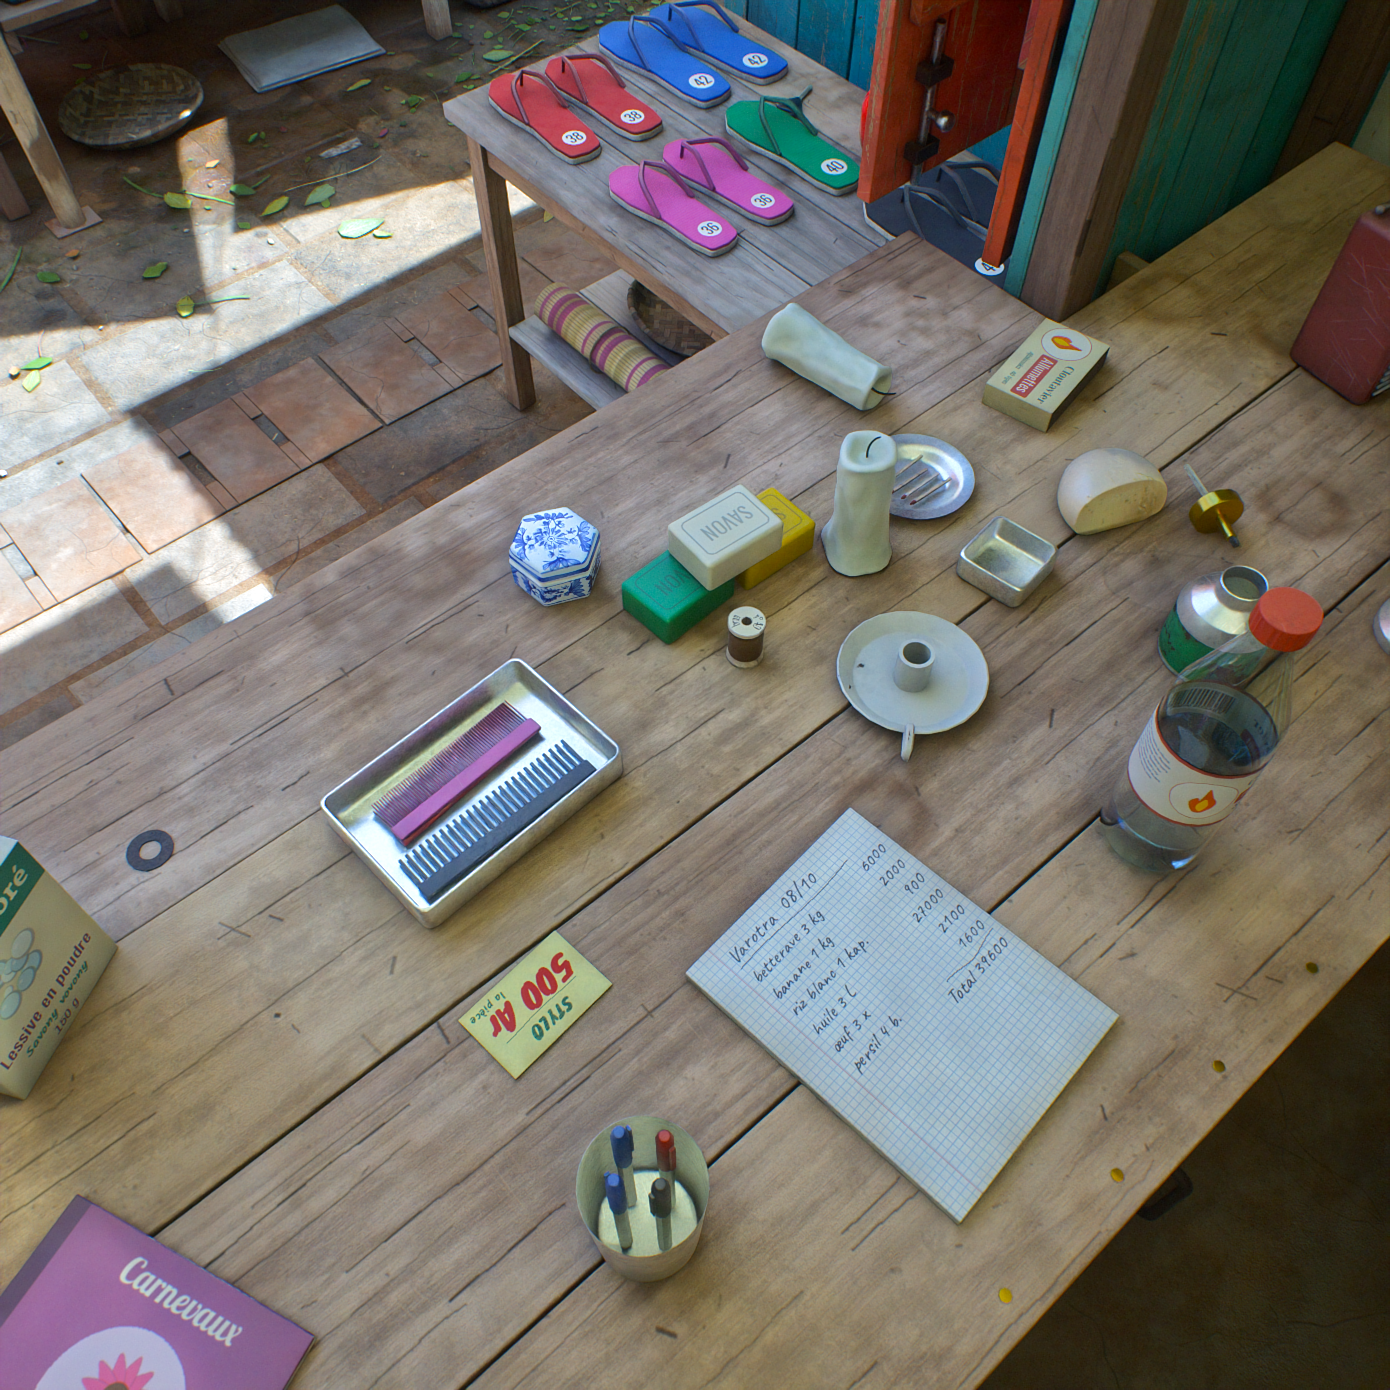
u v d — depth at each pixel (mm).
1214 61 1173
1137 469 1014
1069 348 1130
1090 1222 732
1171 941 831
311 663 962
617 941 832
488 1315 705
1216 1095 773
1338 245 1250
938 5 1132
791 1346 695
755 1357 692
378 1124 764
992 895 850
